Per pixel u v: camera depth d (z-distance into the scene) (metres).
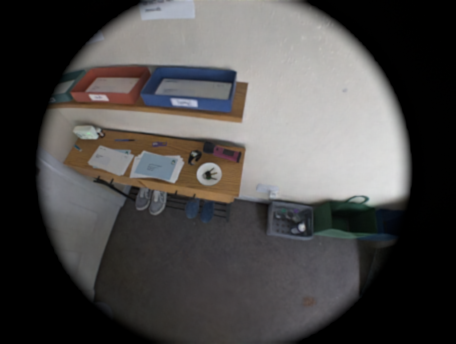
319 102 0.506
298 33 0.345
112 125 0.834
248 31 0.366
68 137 0.878
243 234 1.386
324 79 0.434
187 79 0.500
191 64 0.473
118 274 1.234
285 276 1.230
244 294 1.179
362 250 1.285
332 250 1.303
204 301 1.159
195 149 0.779
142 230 1.405
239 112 0.436
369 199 1.078
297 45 0.371
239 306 1.140
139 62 0.486
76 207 1.010
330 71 0.408
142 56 0.466
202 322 1.089
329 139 0.646
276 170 0.956
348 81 0.418
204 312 1.122
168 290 1.192
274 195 1.123
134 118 0.753
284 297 1.159
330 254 1.289
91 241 1.160
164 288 1.198
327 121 0.567
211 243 1.356
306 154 0.767
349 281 1.177
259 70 0.455
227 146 0.785
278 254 1.308
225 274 1.248
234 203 1.509
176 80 0.496
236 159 0.719
